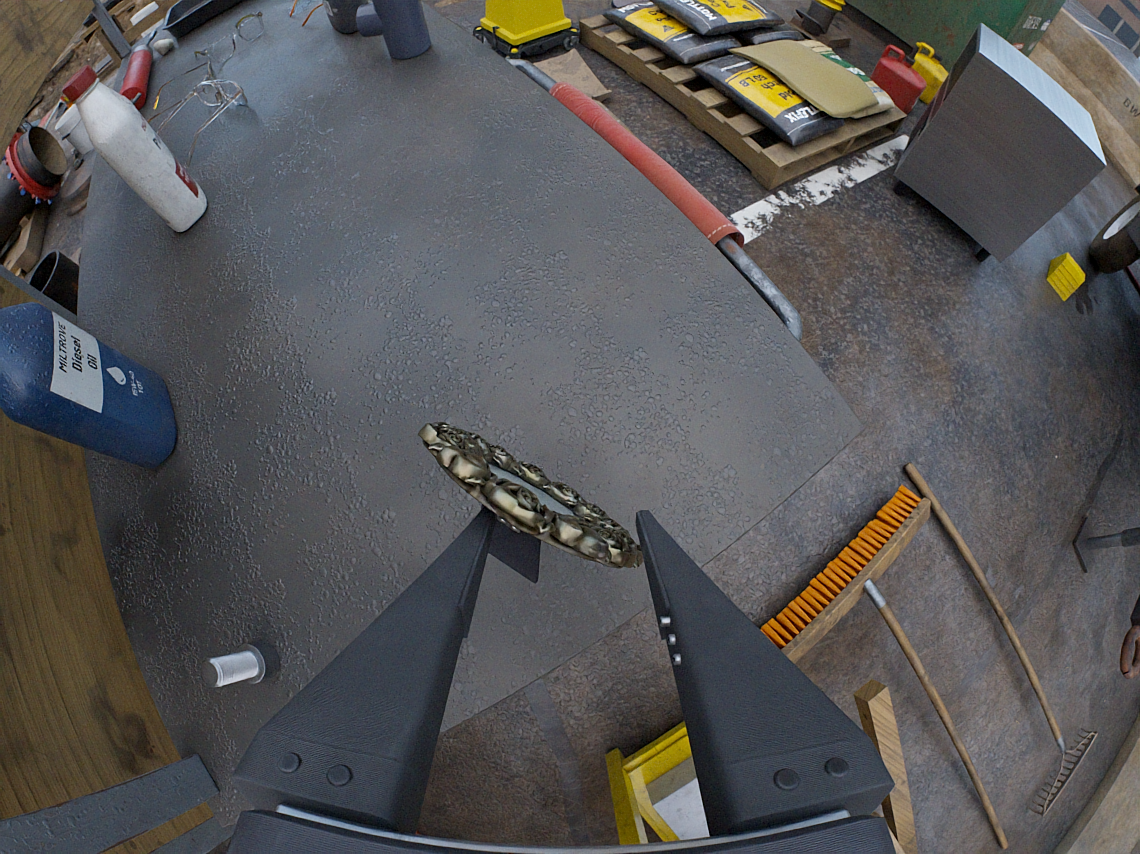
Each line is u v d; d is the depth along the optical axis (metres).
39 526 0.327
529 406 0.337
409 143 0.423
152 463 0.311
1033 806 0.778
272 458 0.326
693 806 0.731
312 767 0.060
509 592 0.299
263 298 0.370
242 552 0.304
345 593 0.298
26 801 0.124
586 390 0.340
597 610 0.296
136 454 0.289
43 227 1.617
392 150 0.421
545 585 0.301
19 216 1.431
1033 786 0.810
